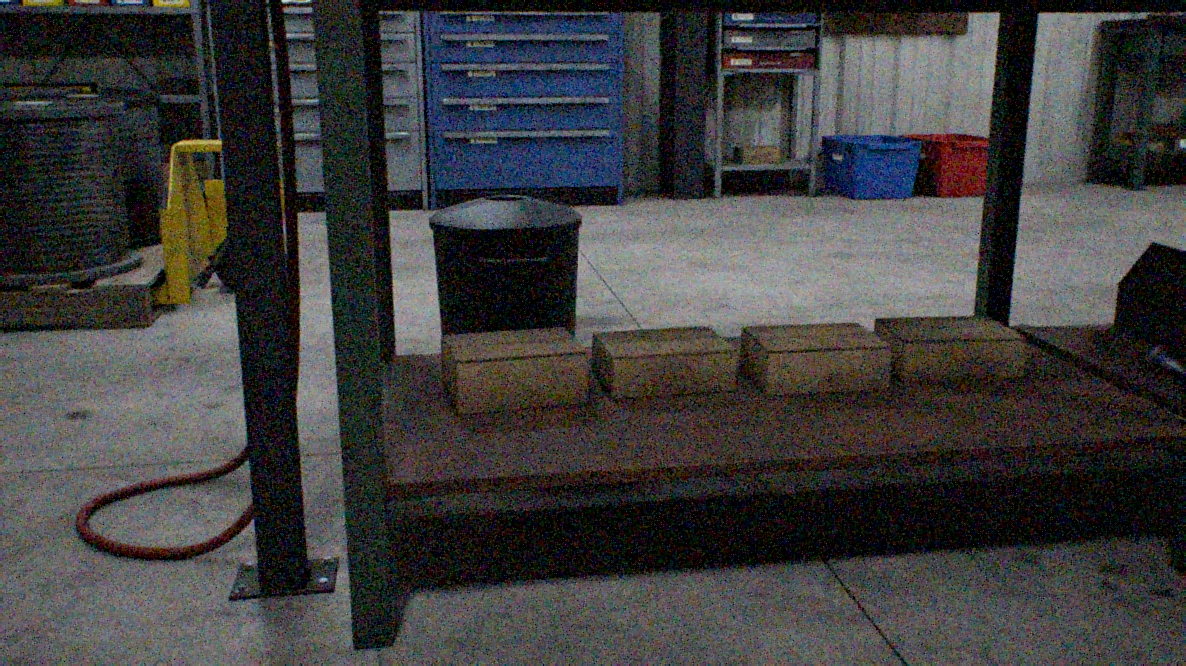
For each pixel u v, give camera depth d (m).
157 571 1.607
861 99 5.852
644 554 1.656
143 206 3.503
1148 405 1.646
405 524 1.761
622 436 1.515
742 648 1.399
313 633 1.436
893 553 1.660
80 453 2.072
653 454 1.449
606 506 1.829
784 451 1.459
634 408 1.632
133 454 2.066
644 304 3.256
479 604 1.509
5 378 2.539
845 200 5.435
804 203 5.335
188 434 2.171
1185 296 1.875
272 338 1.448
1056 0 1.996
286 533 1.516
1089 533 1.729
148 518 1.787
